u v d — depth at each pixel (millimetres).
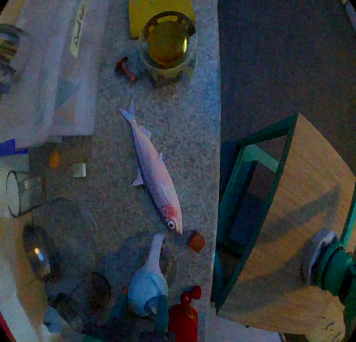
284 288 435
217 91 326
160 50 264
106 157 354
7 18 137
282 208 430
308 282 382
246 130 1183
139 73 340
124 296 231
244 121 1182
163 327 174
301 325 427
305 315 425
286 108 1139
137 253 355
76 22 217
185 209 340
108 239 361
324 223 412
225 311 458
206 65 325
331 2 928
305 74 1099
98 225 363
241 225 965
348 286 198
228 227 1037
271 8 1100
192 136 334
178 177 339
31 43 172
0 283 188
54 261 347
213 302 1234
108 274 366
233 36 1160
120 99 346
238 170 1054
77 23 221
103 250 364
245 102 1175
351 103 1025
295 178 423
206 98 328
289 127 460
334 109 1070
